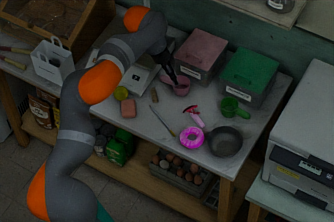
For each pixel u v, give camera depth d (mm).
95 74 2298
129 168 3487
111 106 2912
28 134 3873
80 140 2261
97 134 3554
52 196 2187
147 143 3574
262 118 2848
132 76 2917
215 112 2875
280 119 2518
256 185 2772
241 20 2884
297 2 2531
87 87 2288
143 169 3481
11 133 3881
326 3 2531
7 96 3416
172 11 3099
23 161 3766
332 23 2595
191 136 2807
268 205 2716
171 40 2984
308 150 2436
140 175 3461
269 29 2829
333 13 2550
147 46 2515
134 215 3547
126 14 2574
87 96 2303
